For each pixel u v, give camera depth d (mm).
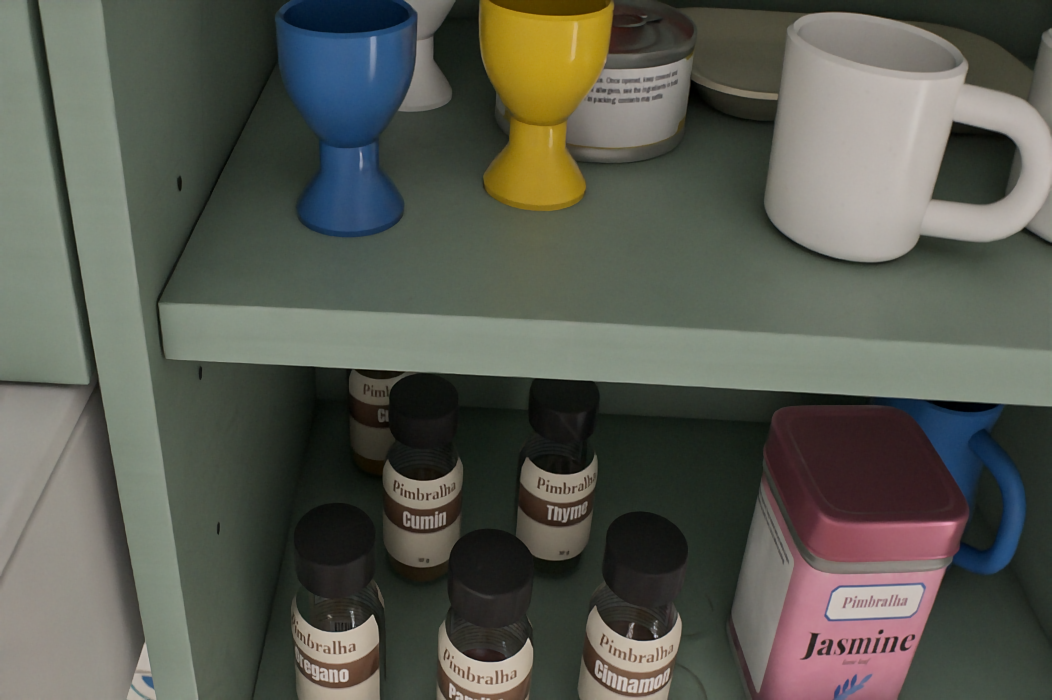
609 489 599
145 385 305
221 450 400
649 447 630
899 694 479
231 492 421
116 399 308
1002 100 296
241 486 440
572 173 359
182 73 323
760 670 463
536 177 353
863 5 515
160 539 335
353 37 300
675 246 335
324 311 301
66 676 308
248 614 465
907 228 319
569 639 509
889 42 336
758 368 300
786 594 433
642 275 319
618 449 628
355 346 306
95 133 265
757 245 337
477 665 414
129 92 273
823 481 416
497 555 413
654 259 328
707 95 426
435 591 534
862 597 417
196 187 347
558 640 508
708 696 481
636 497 593
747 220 351
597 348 301
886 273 324
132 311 292
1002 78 455
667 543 418
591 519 535
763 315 302
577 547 530
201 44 345
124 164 271
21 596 273
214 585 396
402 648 504
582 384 507
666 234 342
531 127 349
